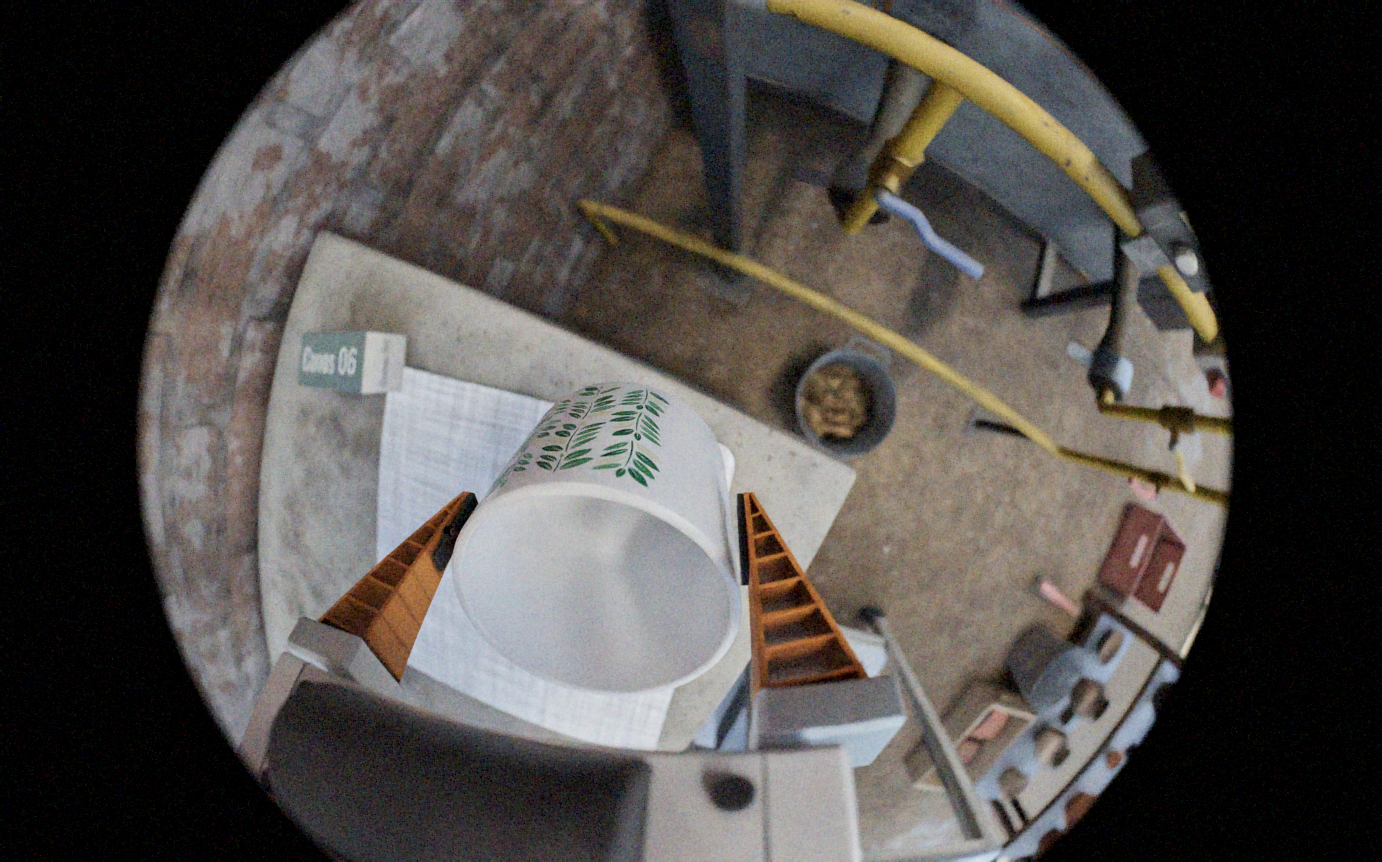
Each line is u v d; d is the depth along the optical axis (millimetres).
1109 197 139
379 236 434
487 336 313
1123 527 1016
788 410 1141
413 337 320
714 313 1136
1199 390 914
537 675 141
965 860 287
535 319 311
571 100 628
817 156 1059
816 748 54
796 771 51
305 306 333
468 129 464
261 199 227
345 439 338
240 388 302
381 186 386
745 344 1136
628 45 650
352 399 334
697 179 1102
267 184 224
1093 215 478
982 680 1153
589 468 117
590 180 876
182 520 234
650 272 1142
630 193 1119
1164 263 132
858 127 705
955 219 1032
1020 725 1020
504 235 709
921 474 1119
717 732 1011
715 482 151
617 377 306
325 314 330
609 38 584
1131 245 151
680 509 116
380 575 109
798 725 66
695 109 368
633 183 1092
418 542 125
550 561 190
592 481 111
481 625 133
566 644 159
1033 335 1037
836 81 603
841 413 1079
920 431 1109
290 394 345
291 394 344
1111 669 942
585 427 141
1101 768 587
